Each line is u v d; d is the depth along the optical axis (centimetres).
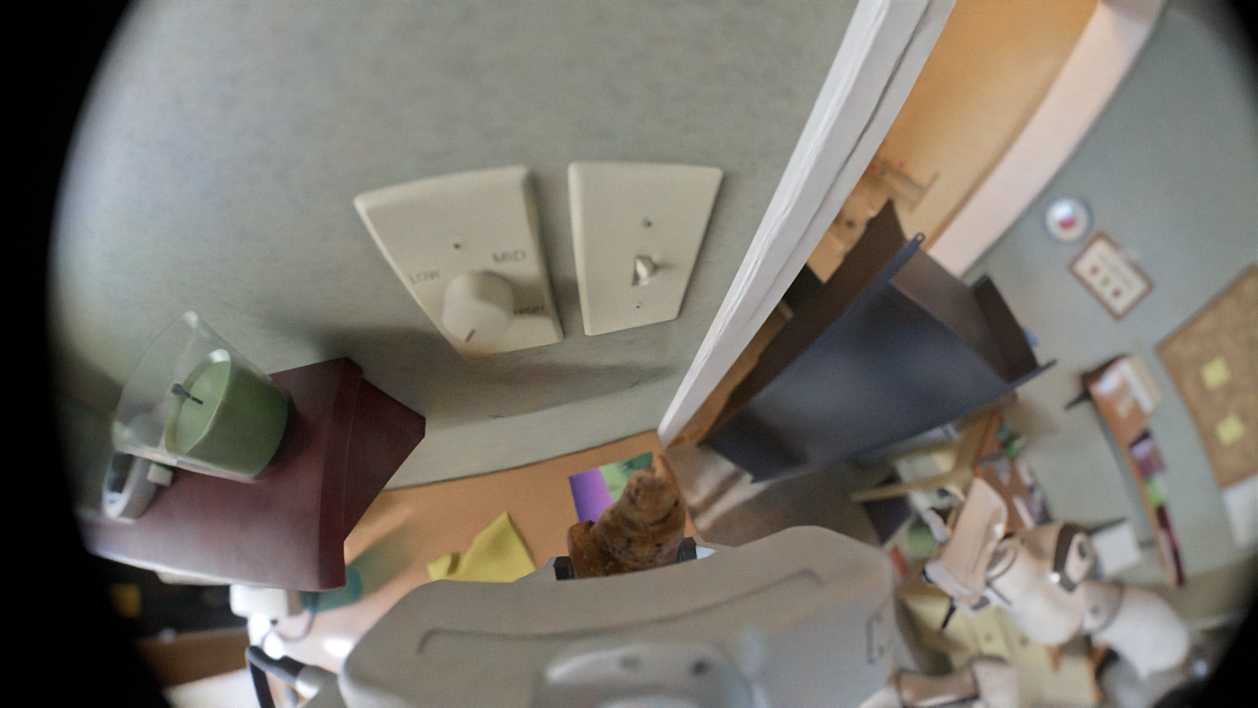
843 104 8.5
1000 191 47.0
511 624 5.2
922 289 36.8
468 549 28.0
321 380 7.9
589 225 10.7
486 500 33.6
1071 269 46.5
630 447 45.7
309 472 5.4
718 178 11.3
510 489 35.9
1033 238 59.2
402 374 12.7
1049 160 31.4
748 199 13.5
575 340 17.7
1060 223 47.4
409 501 28.6
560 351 18.0
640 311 17.1
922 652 59.2
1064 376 52.0
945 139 74.1
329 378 8.2
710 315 22.2
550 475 39.3
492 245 9.4
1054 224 49.7
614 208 10.5
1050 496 50.4
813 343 49.3
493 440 26.5
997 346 33.8
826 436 63.3
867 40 6.4
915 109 80.5
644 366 25.2
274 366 6.5
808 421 64.2
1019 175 40.5
